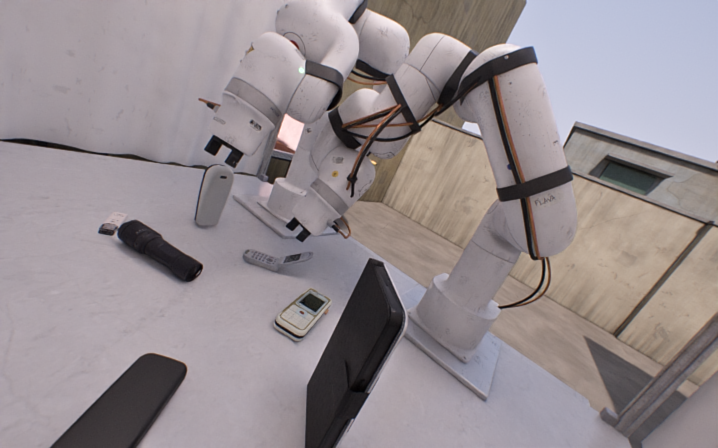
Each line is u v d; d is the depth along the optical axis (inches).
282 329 14.41
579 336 139.86
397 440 11.83
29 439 7.47
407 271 122.67
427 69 16.32
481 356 19.83
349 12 17.49
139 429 8.19
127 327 11.38
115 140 25.38
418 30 164.97
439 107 17.33
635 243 161.11
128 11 21.94
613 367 121.39
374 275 9.51
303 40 15.91
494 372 19.40
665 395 17.93
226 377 11.22
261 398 11.04
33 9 18.91
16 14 18.19
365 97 17.82
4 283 10.93
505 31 266.24
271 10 29.37
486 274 18.38
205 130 31.17
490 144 13.62
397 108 16.42
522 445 14.46
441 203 216.56
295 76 14.66
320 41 15.82
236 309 14.73
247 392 11.02
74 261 13.22
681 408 17.88
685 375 17.44
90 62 21.93
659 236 155.99
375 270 9.95
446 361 17.59
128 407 8.56
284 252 22.37
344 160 18.72
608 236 167.04
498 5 228.24
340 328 10.85
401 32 20.12
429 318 19.71
